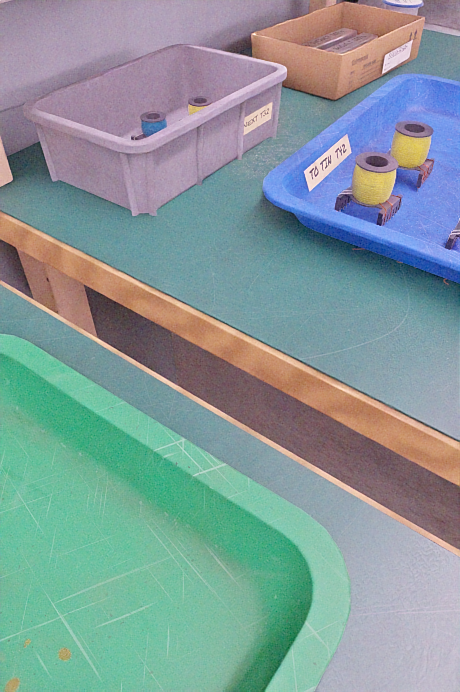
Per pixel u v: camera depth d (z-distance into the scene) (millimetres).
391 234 336
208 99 486
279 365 309
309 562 190
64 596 207
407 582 213
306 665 166
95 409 239
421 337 313
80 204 418
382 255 370
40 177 450
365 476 493
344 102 566
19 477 245
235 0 659
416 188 432
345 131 452
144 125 457
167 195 412
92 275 378
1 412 270
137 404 278
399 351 305
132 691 184
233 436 264
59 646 194
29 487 241
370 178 364
